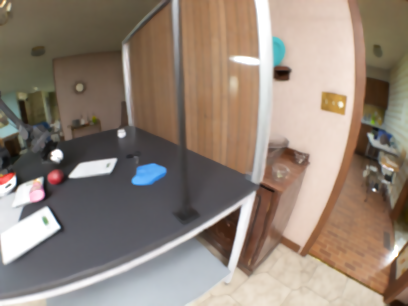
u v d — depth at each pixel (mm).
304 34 655
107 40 2446
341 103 627
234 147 683
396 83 1237
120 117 3954
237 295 872
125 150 1020
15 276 203
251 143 604
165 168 758
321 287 737
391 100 1634
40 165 864
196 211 468
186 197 432
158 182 649
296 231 1093
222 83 630
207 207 499
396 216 897
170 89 960
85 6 1113
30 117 5418
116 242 374
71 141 1374
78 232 392
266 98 468
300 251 1074
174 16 255
